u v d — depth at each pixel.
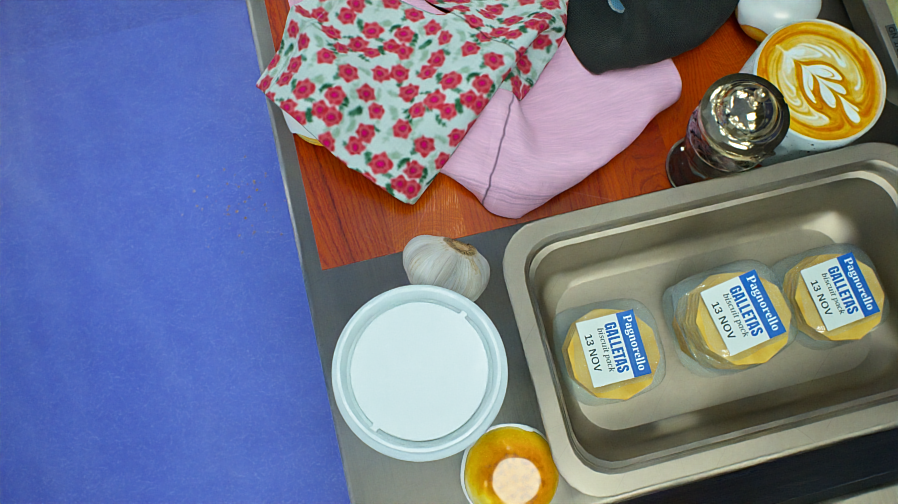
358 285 0.551
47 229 1.487
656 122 0.578
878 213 0.529
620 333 0.515
